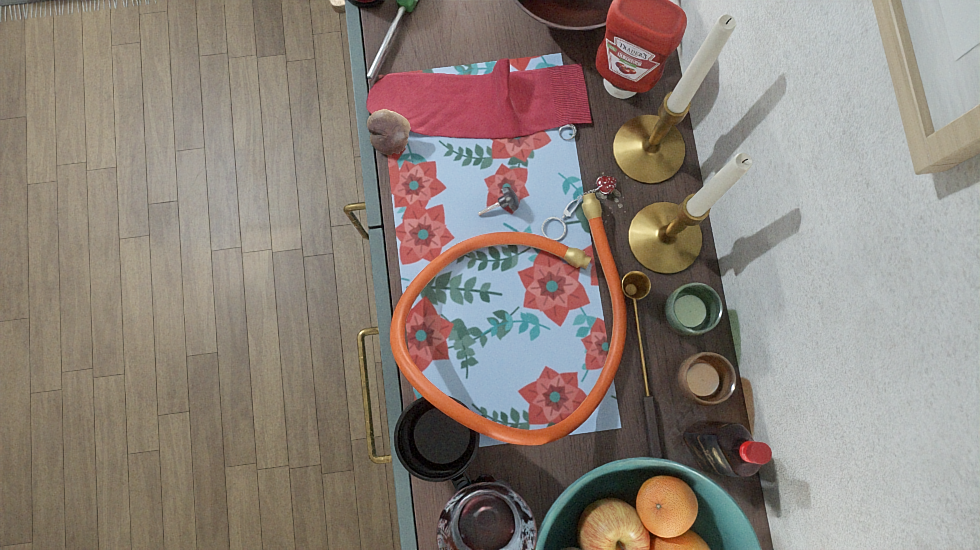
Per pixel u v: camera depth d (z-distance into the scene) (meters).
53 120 1.748
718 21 0.615
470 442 0.840
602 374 0.847
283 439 1.611
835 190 0.591
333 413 1.621
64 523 1.578
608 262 0.872
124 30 1.791
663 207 0.895
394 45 0.941
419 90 0.926
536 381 0.861
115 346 1.648
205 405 1.624
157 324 1.657
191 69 1.772
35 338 1.651
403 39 0.943
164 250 1.689
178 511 1.583
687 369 0.849
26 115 1.750
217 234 1.696
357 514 1.582
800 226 0.660
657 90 0.930
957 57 0.411
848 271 0.587
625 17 0.769
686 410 0.856
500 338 0.870
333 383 1.633
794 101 0.641
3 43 1.784
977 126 0.393
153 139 1.739
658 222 0.884
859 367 0.589
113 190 1.716
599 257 0.879
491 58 0.938
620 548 0.762
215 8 1.802
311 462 1.602
